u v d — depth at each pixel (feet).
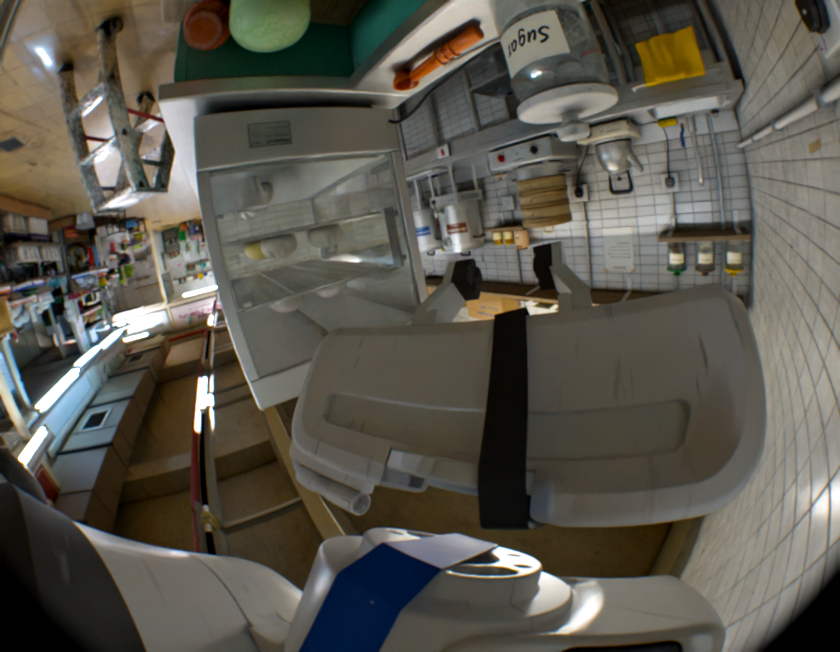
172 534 3.920
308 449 0.357
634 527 3.492
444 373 0.353
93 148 4.626
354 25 1.413
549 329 0.320
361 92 1.526
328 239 1.828
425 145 7.860
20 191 3.595
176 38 3.040
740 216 2.655
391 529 0.272
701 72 1.863
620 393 0.224
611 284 4.663
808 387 0.510
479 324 0.383
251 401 12.252
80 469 3.182
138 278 22.988
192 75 0.992
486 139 4.703
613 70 3.738
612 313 0.287
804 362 0.635
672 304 0.246
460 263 0.533
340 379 0.433
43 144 2.984
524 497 0.176
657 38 2.102
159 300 24.848
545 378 0.281
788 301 1.064
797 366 0.717
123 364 11.438
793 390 0.683
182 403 11.709
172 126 1.161
